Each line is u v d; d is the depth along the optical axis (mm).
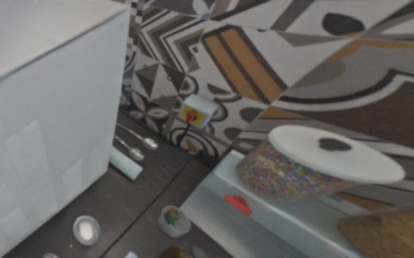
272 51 533
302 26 482
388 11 421
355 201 585
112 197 837
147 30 806
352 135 521
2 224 568
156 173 869
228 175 596
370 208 576
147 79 924
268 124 615
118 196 835
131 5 812
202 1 598
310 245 519
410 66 436
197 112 714
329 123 532
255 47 552
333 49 472
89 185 834
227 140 733
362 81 472
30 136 428
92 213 808
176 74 785
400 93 456
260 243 658
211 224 699
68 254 721
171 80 817
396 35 428
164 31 746
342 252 483
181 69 757
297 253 642
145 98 988
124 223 757
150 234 716
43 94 389
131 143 1002
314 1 458
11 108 360
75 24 390
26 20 443
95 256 701
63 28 387
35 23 424
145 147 970
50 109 422
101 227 764
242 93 626
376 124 493
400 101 461
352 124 512
